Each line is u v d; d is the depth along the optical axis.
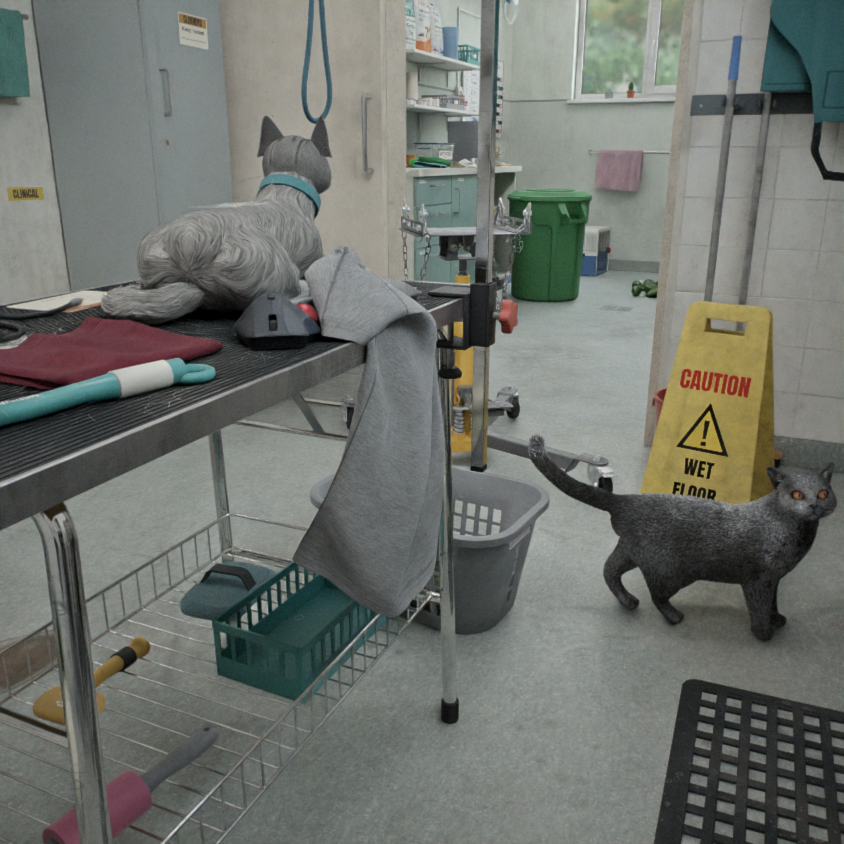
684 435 2.146
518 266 5.720
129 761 1.375
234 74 3.068
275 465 2.687
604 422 3.132
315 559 0.975
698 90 2.485
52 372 0.700
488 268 1.151
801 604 1.864
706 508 1.689
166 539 2.168
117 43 2.685
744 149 2.480
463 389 2.598
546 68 7.028
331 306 0.889
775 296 2.563
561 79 7.003
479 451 1.238
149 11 2.634
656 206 6.982
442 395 1.252
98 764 0.658
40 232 2.945
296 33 2.919
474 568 1.646
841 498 2.443
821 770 1.361
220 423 0.689
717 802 1.292
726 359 2.089
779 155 2.449
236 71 3.061
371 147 2.927
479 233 1.139
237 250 0.958
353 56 2.856
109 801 0.875
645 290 5.985
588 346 4.378
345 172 2.997
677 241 2.643
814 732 1.446
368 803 1.288
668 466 2.169
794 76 2.313
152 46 2.666
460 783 1.330
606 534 2.206
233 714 1.491
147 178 2.792
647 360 4.083
